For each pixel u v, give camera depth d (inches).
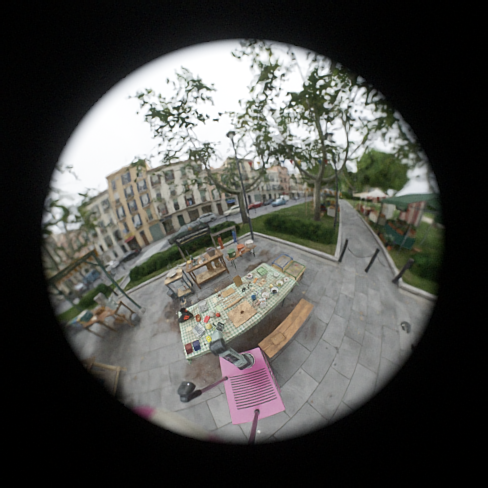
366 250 64.56
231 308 44.35
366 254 59.93
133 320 39.94
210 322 36.77
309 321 41.01
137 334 28.41
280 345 25.98
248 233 212.87
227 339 27.94
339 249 87.45
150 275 121.27
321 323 35.40
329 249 95.25
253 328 49.23
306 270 86.02
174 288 96.53
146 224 420.72
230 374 13.79
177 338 39.34
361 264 54.79
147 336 31.48
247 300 47.79
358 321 19.82
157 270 133.80
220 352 12.68
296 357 22.83
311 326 37.12
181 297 79.81
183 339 25.76
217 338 16.87
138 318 43.08
